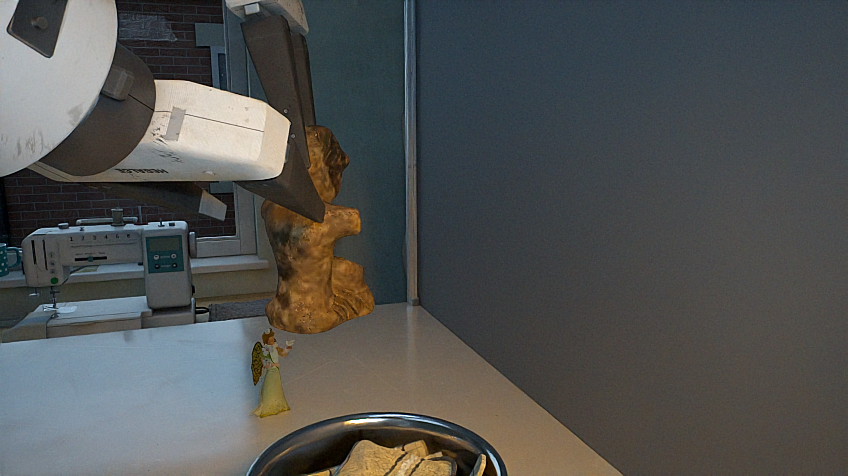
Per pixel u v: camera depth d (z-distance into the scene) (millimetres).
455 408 941
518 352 1005
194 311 1785
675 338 660
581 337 829
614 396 769
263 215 501
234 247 2236
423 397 979
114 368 1101
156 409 943
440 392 997
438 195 1304
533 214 930
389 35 2179
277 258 478
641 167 694
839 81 474
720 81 582
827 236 491
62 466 788
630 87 703
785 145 521
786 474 541
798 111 508
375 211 2272
